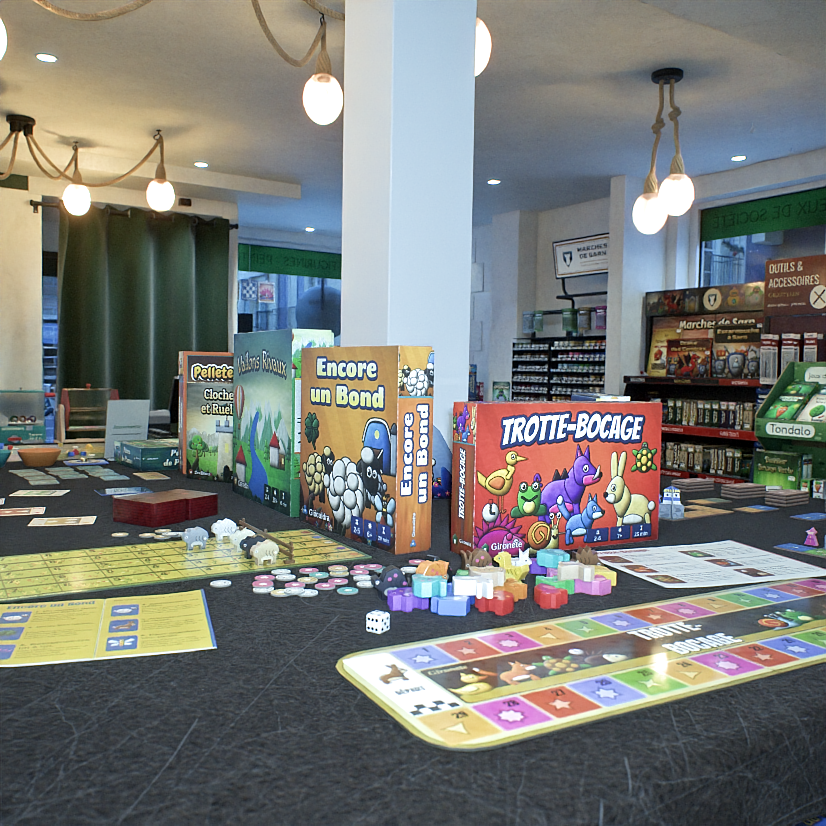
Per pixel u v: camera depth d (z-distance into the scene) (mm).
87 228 4864
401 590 812
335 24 2791
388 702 570
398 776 471
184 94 3541
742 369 4221
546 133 4022
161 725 532
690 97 3461
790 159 4354
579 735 528
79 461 1919
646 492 1141
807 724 560
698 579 933
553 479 1062
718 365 4341
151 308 5109
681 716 561
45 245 6007
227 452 1639
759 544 1137
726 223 4856
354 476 1111
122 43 2991
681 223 4993
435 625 750
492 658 661
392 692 588
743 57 3015
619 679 621
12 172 4669
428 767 482
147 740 510
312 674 625
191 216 5209
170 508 1202
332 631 728
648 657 670
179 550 1026
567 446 1070
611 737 526
